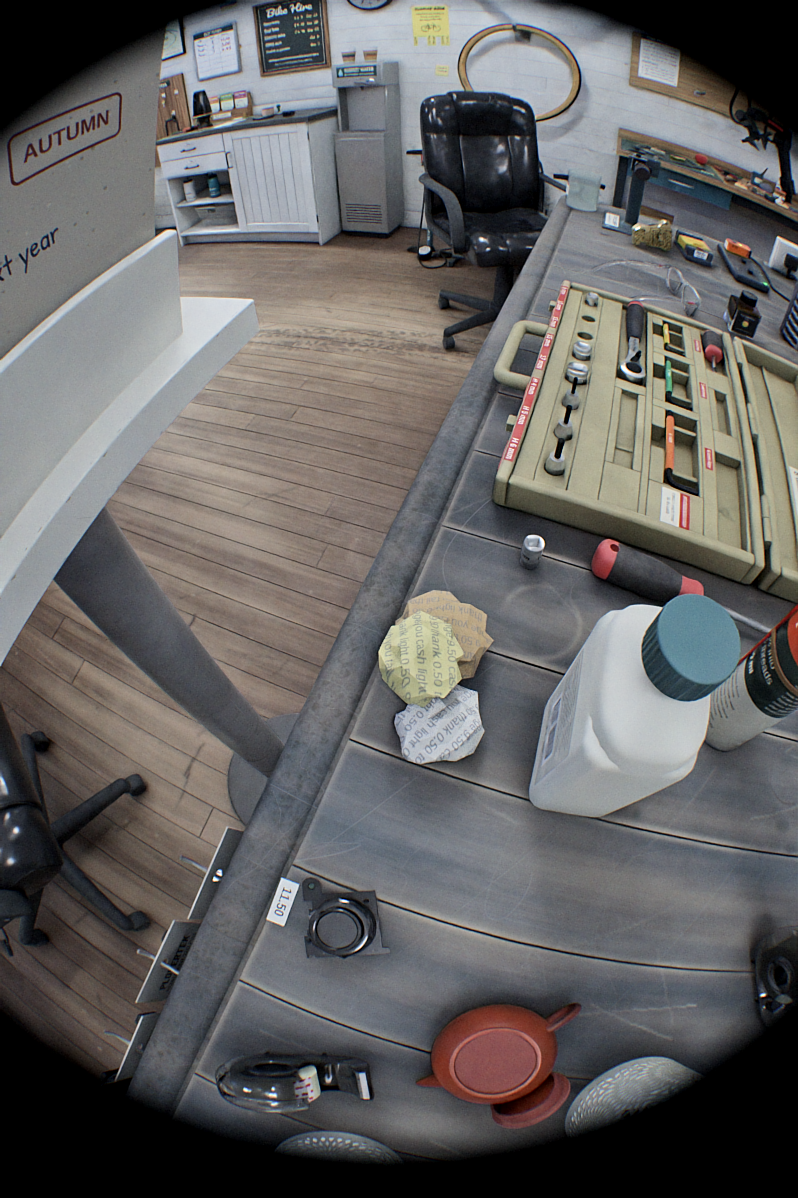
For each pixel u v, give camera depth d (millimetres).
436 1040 233
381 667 340
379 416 1857
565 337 594
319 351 2108
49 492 221
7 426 182
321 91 2202
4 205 116
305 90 2211
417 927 298
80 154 133
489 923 297
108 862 1053
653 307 638
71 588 384
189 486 1714
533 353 622
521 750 365
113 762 1204
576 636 412
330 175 2528
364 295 2379
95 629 1424
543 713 379
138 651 486
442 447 529
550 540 464
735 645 185
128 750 1225
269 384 2000
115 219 182
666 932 277
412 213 2835
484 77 1891
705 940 267
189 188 2673
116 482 250
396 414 1860
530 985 268
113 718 1273
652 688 206
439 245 2736
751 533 423
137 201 188
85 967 878
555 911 298
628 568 411
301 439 1808
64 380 207
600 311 636
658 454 481
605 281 753
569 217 944
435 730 334
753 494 442
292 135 2165
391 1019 259
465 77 1855
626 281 759
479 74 1882
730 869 296
